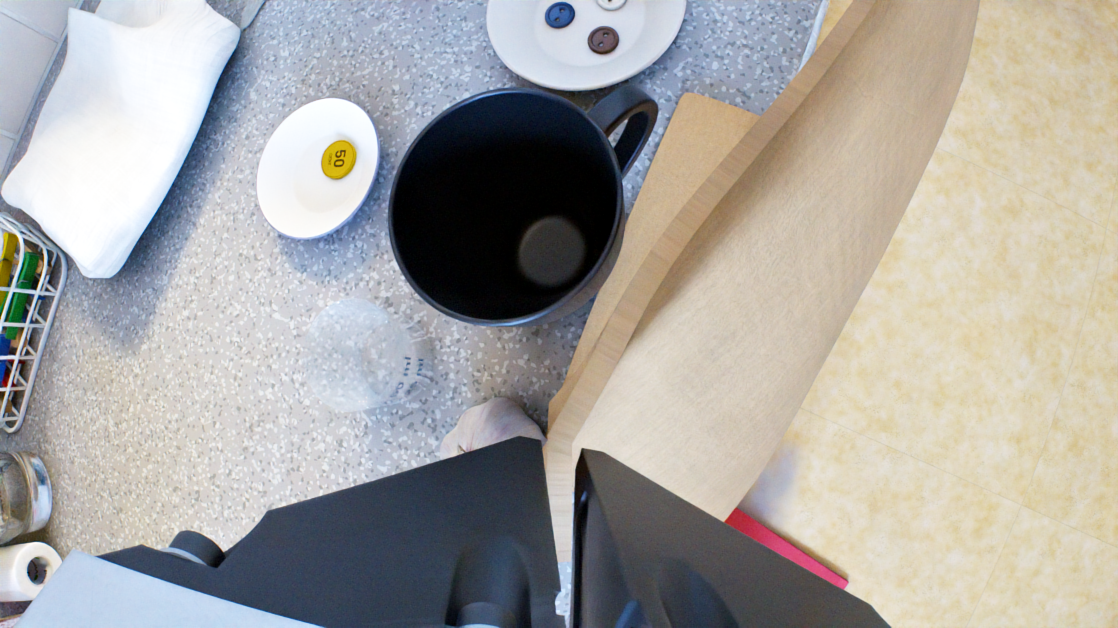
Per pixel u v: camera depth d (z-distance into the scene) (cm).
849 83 10.7
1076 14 103.8
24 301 39.9
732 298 13.6
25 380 41.3
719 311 13.6
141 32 33.9
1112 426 95.2
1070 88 103.3
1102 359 97.1
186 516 35.7
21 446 40.8
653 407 15.5
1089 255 99.7
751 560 7.3
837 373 110.4
